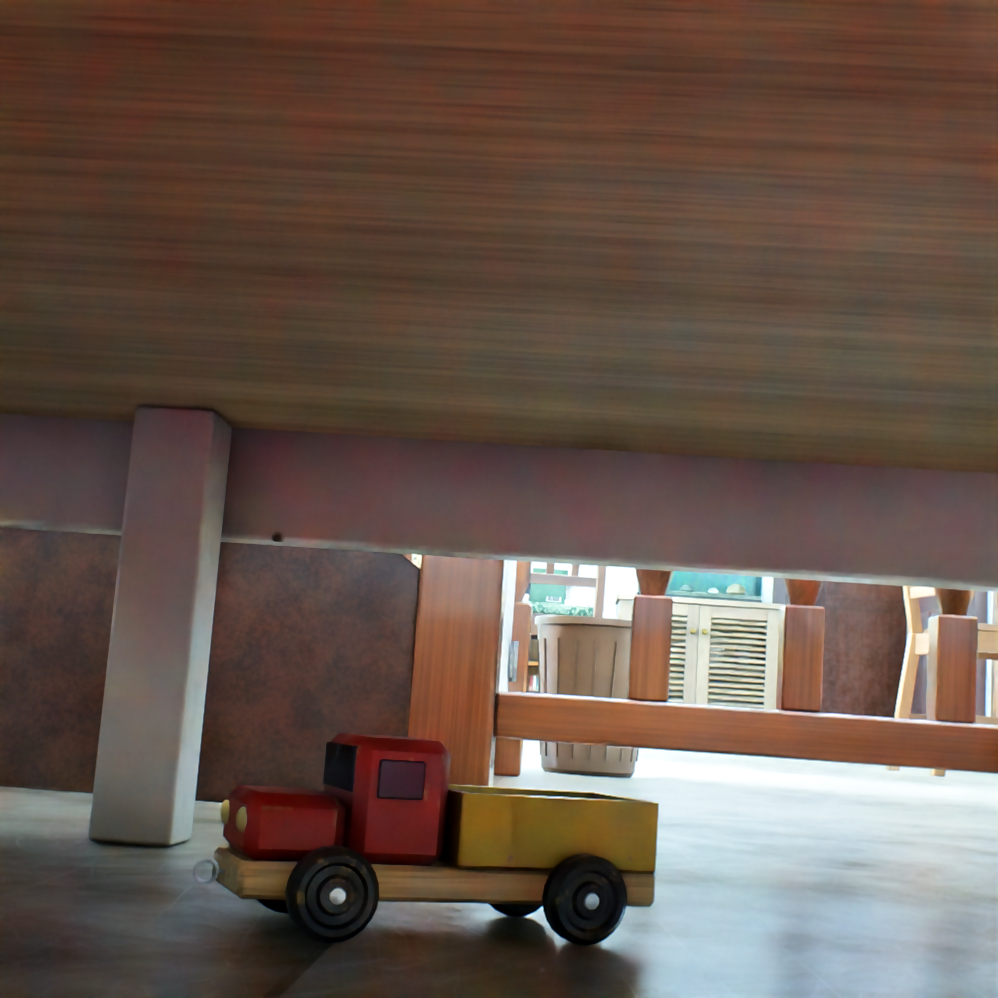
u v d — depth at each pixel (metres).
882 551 0.908
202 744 1.234
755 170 0.456
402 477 0.929
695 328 0.637
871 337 0.631
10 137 0.472
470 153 0.458
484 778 1.201
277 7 0.372
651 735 1.216
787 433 0.838
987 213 0.478
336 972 0.493
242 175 0.491
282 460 0.934
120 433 0.941
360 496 0.928
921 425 0.794
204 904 0.630
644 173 0.465
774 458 0.914
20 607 1.258
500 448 0.929
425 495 0.926
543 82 0.404
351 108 0.431
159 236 0.562
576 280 0.580
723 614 6.903
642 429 0.855
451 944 0.569
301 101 0.428
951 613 1.230
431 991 0.471
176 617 0.865
